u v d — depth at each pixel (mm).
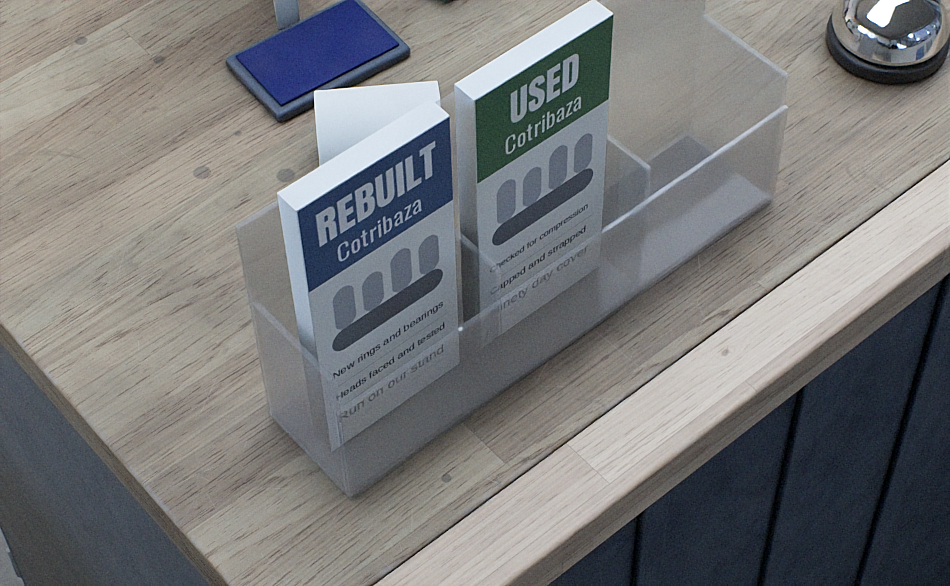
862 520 1510
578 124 1015
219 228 1166
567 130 1011
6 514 1698
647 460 1049
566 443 1058
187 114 1230
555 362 1094
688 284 1130
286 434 1065
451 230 993
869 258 1140
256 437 1064
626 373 1088
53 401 1122
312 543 1019
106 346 1108
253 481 1045
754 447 1231
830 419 1301
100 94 1244
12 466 1517
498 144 972
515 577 1004
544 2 1293
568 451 1054
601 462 1049
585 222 1088
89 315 1123
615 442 1057
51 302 1130
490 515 1028
